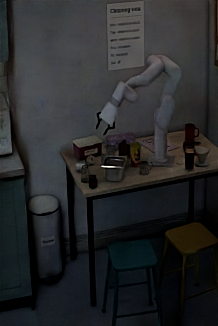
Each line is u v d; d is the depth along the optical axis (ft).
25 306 13.585
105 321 13.058
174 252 15.441
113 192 12.897
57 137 14.536
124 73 14.610
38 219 13.920
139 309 13.394
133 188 13.024
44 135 14.415
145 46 14.578
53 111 14.314
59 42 13.871
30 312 13.402
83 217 15.384
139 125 15.140
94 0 13.840
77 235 15.479
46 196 14.332
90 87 14.437
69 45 13.969
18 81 13.827
